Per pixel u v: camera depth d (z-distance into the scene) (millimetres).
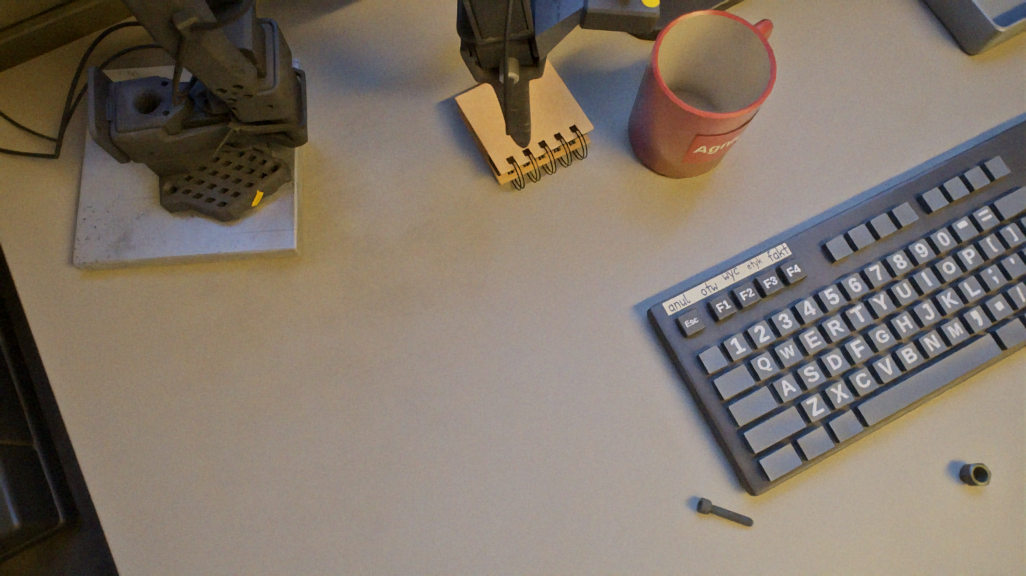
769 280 461
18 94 517
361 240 489
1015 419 462
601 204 500
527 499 442
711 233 495
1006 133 504
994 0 553
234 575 427
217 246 469
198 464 445
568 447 452
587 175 506
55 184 497
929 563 436
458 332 472
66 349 464
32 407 570
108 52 528
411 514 439
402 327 472
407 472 446
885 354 456
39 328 467
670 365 468
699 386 447
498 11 328
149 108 445
